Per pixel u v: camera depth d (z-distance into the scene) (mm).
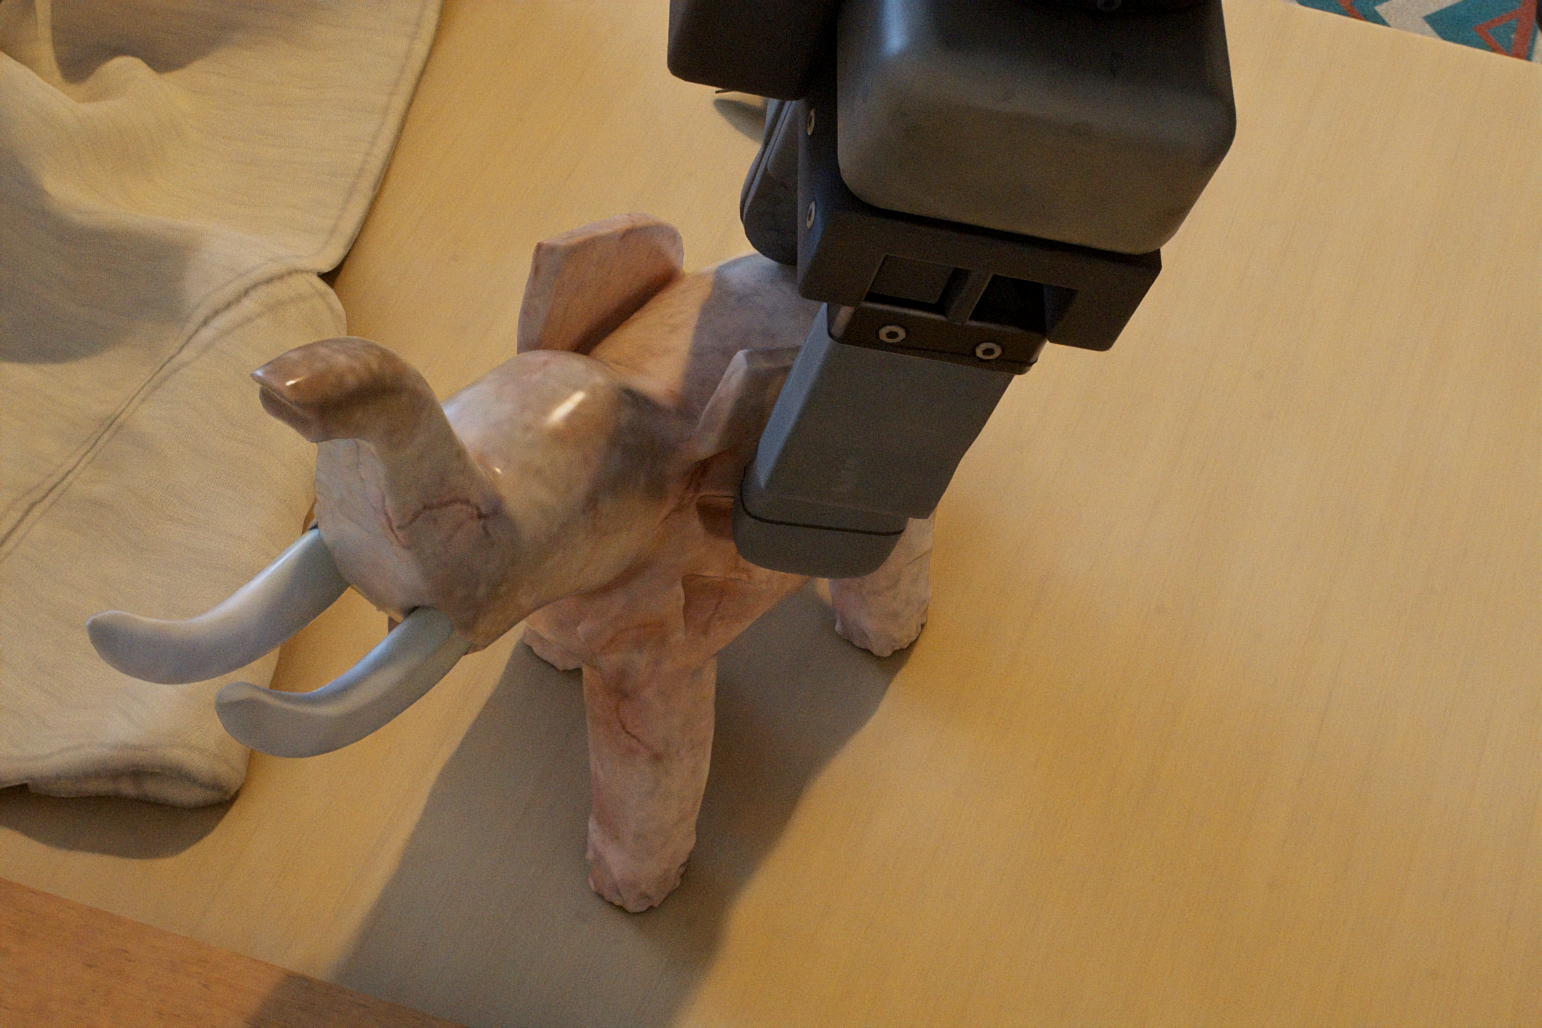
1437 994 446
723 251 567
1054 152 309
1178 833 468
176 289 529
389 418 342
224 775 466
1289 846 466
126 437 505
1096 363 544
